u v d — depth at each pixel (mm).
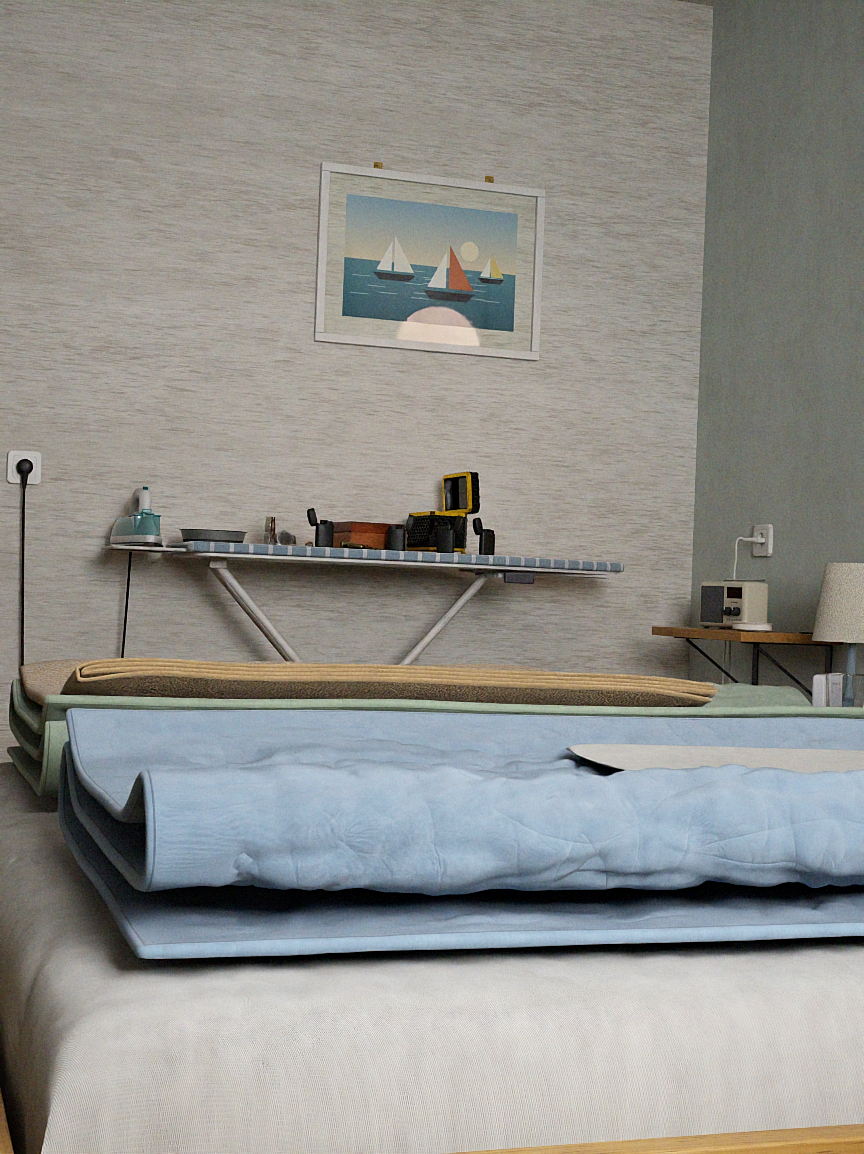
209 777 1183
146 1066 1062
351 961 1223
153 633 4055
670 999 1199
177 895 1322
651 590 4485
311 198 4186
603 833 1241
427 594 4281
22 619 3921
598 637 4434
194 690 1986
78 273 4001
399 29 4262
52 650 3978
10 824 1902
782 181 4148
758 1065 1194
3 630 3942
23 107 3962
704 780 1312
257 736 1718
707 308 4503
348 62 4219
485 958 1249
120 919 1225
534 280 4357
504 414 4351
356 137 4225
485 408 4334
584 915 1318
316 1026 1107
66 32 3995
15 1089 1217
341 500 4208
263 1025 1096
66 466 3990
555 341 4398
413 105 4274
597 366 4436
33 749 2091
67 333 3992
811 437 3963
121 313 4033
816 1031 1215
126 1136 1050
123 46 4038
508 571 4031
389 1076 1110
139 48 4050
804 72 4070
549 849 1226
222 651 4109
